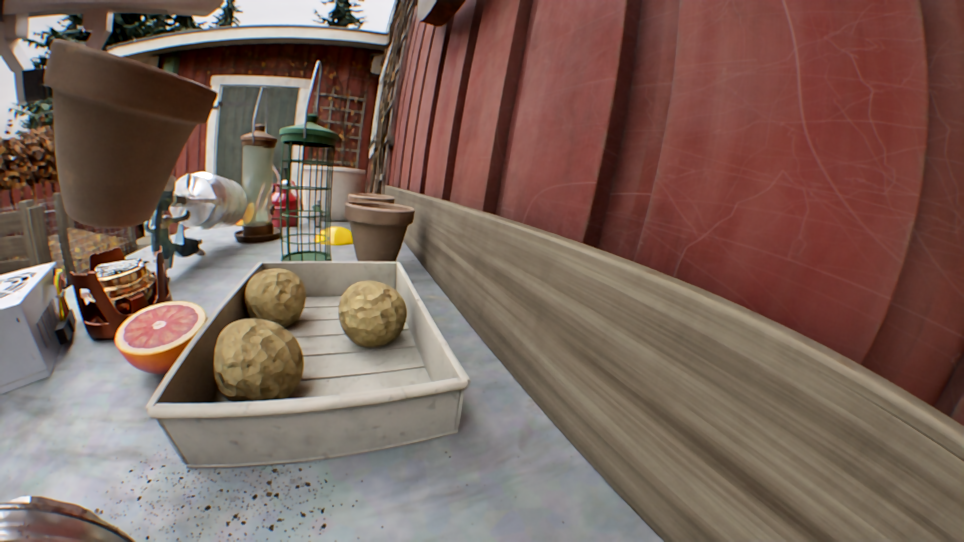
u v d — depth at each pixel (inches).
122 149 2.42
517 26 9.69
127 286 4.95
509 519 4.23
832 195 2.36
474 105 13.31
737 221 3.84
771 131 3.04
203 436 3.09
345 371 7.06
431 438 5.75
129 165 2.73
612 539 3.87
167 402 2.88
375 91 105.63
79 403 2.24
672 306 4.14
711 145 4.07
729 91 3.51
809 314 2.80
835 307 2.43
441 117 18.35
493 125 11.53
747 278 3.74
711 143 4.06
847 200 2.16
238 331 4.52
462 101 15.92
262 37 63.31
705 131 4.12
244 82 74.73
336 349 7.88
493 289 9.59
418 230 19.22
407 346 8.92
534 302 7.55
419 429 5.46
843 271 2.32
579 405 6.03
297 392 5.88
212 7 2.62
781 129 2.88
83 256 27.90
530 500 4.67
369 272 11.87
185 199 9.56
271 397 4.77
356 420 4.60
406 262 18.61
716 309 3.48
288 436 3.98
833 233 2.42
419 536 3.63
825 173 2.40
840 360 1.98
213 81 66.88
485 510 4.35
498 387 8.04
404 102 33.64
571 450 6.06
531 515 4.35
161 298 6.28
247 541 2.49
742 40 2.97
